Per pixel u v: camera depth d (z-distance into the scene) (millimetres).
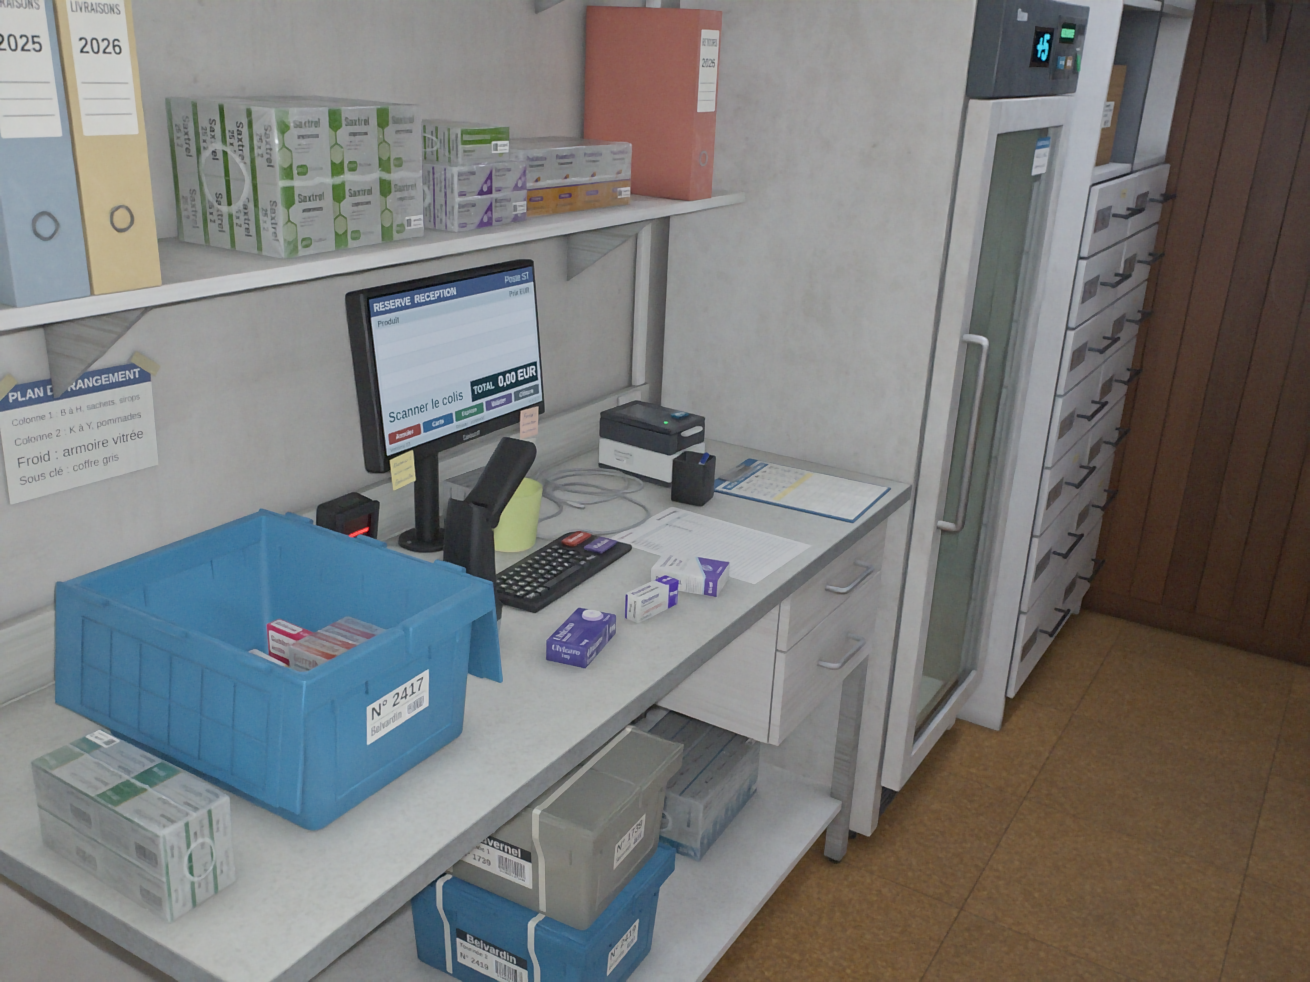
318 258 1521
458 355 1910
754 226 2540
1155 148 3559
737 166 2523
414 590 1504
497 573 1944
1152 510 3904
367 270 1943
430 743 1453
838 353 2518
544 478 2382
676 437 2362
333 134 1533
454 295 1886
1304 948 2587
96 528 1622
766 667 2147
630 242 2590
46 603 1584
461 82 2036
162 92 1567
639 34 2216
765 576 2005
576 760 1514
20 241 1177
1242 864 2842
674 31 2175
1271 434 3666
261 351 1794
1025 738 3313
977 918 2616
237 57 1651
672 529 2181
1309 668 3783
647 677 1669
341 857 1282
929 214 2338
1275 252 3530
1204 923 2642
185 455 1718
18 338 1474
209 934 1168
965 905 2654
